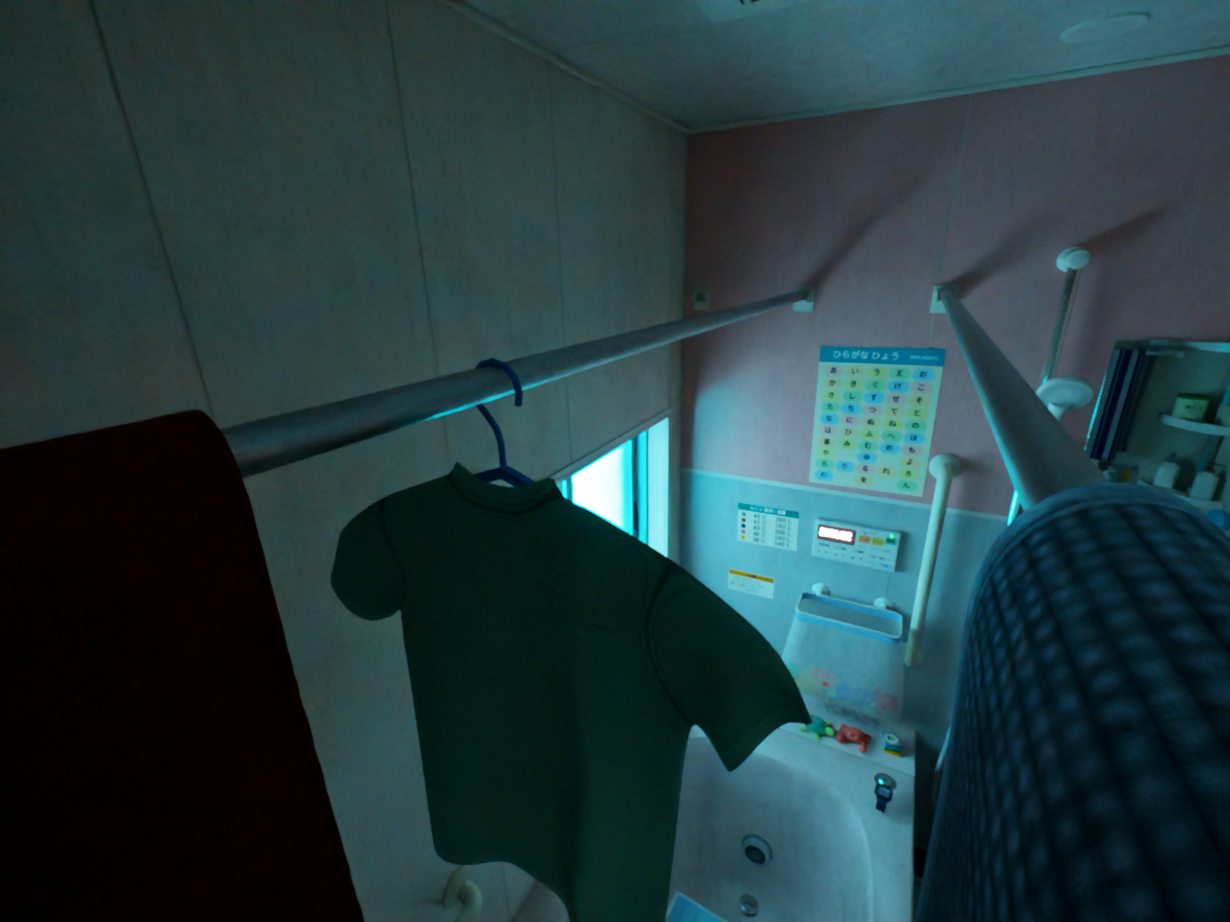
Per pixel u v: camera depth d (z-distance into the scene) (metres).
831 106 1.312
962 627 1.560
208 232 0.540
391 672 0.825
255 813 0.269
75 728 0.202
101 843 0.213
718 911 1.703
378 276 0.713
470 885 1.028
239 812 0.261
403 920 0.926
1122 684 0.088
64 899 0.205
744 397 1.649
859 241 1.387
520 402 0.406
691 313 1.646
